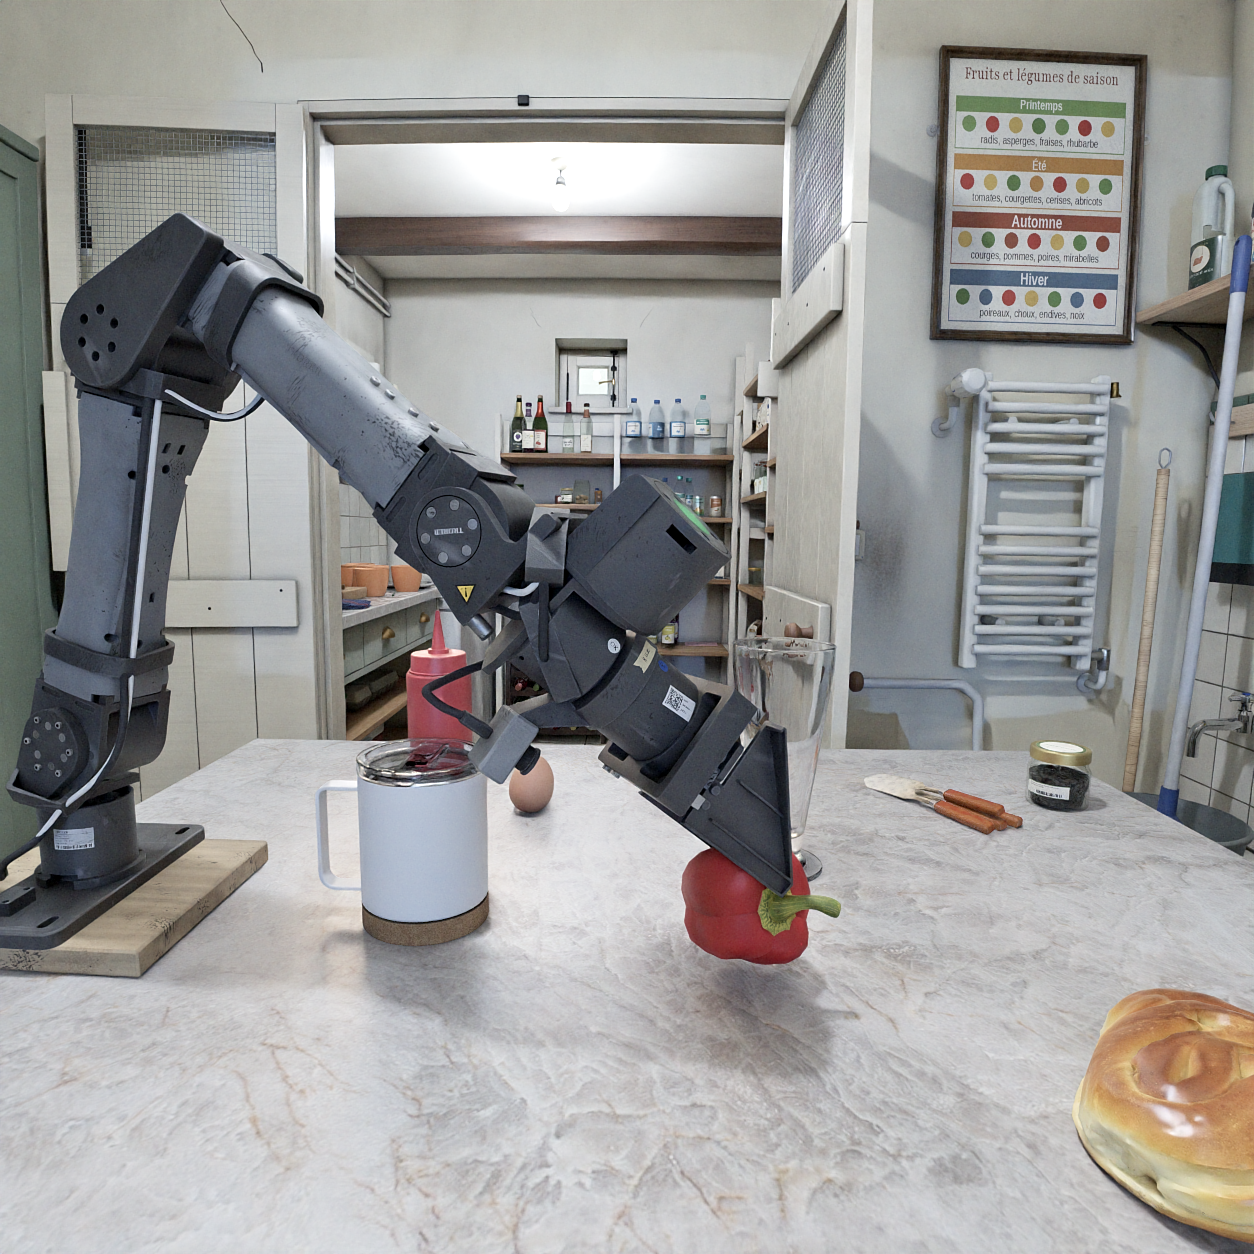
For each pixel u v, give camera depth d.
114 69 1.630
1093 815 0.773
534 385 4.374
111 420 0.469
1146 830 0.732
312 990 0.464
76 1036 0.413
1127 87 1.597
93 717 0.503
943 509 1.715
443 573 0.413
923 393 1.685
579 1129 0.358
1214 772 1.654
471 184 3.117
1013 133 1.614
